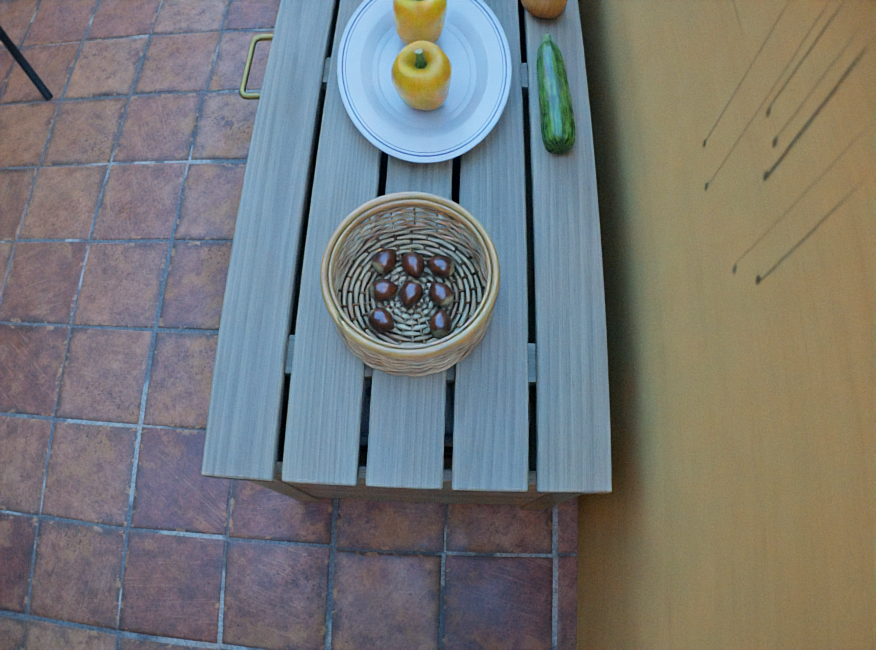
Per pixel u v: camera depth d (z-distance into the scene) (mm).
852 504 367
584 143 885
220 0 1615
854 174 378
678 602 652
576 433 755
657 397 778
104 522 1178
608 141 1050
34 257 1367
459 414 763
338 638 1115
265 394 771
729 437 566
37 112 1505
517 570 1155
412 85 821
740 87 548
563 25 959
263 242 836
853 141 377
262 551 1166
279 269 824
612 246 1021
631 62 905
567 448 749
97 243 1377
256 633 1116
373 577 1152
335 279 776
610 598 920
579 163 874
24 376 1275
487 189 861
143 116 1489
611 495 963
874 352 356
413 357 697
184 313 1320
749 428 526
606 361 783
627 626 823
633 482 856
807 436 431
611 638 893
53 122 1494
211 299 1330
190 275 1348
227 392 772
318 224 844
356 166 873
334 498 1201
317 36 952
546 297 810
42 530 1170
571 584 1145
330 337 794
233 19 1589
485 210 850
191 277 1347
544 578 1150
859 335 373
